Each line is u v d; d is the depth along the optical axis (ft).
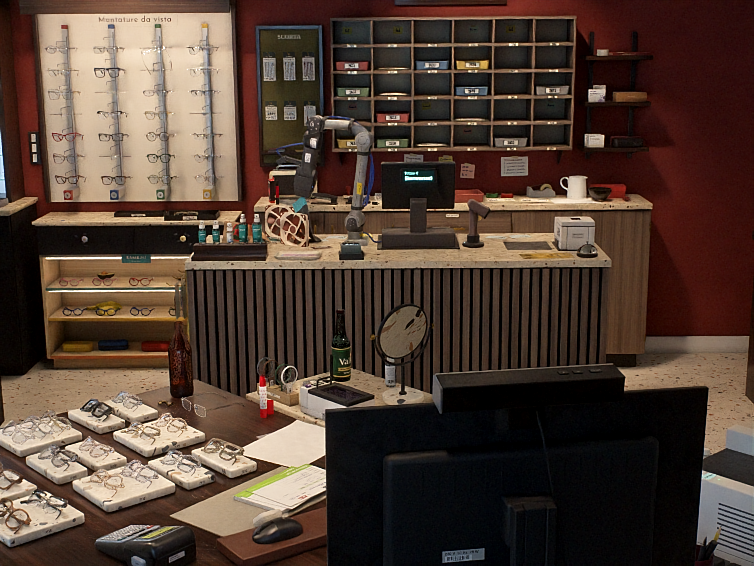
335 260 14.669
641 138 19.458
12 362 19.632
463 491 5.837
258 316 14.806
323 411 10.323
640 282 19.531
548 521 5.731
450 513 5.858
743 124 19.983
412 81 19.085
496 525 5.921
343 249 14.671
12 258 19.228
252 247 14.816
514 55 19.715
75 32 19.711
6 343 19.554
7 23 19.565
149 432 9.801
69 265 20.695
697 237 20.459
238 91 19.916
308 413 10.496
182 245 19.550
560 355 14.875
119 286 19.907
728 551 7.654
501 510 5.879
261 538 7.603
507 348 14.862
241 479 8.947
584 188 19.666
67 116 20.048
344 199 19.960
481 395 5.669
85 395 18.794
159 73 19.796
